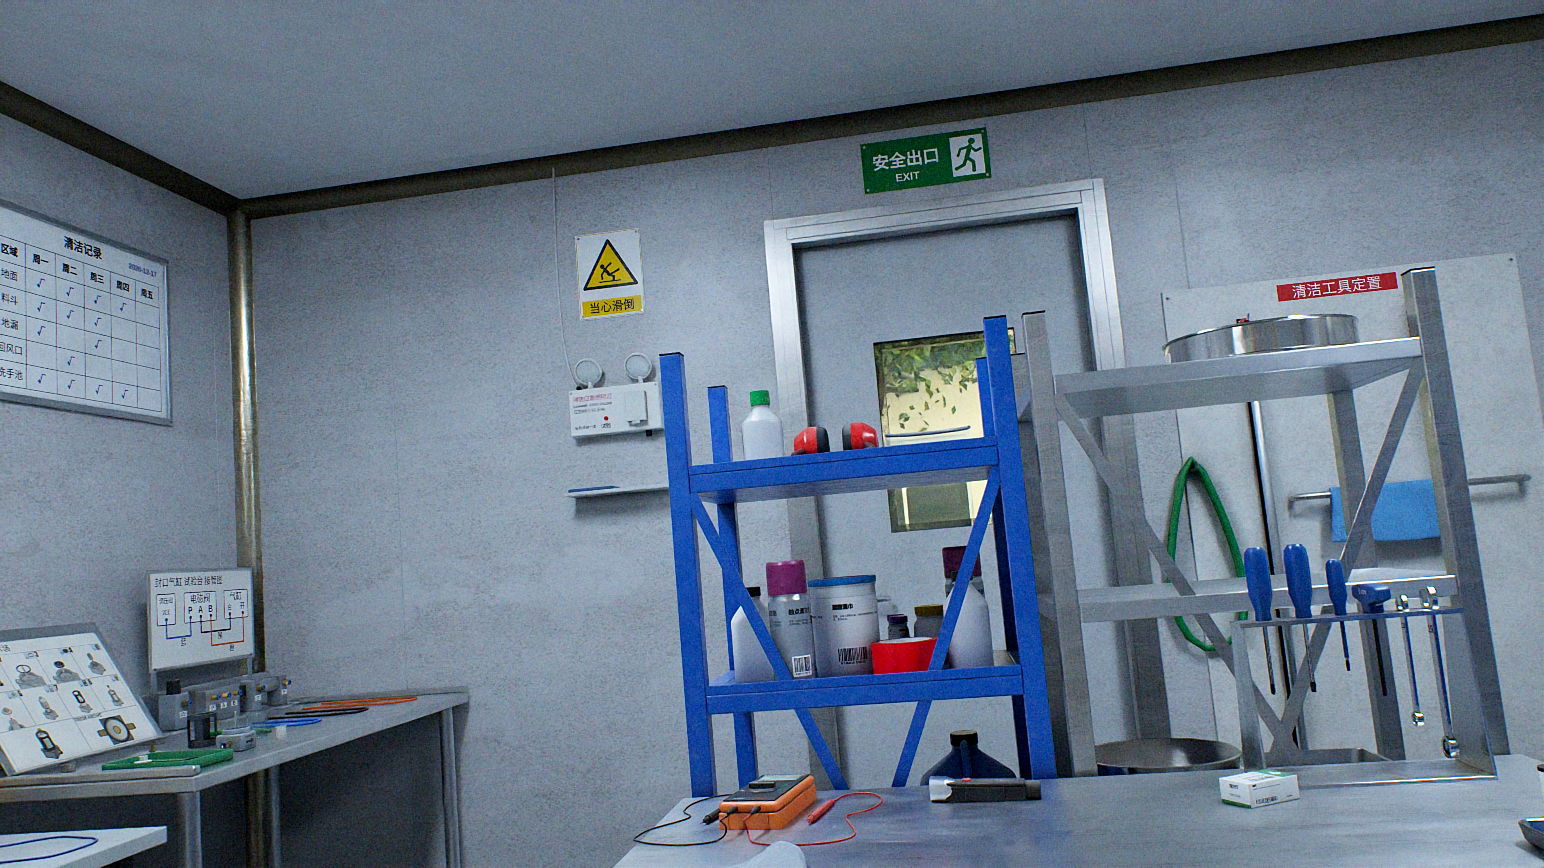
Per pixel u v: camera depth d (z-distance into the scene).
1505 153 2.935
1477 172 2.941
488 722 3.217
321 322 3.426
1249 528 2.934
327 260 3.443
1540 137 2.925
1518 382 2.866
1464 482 1.611
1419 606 2.851
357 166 3.268
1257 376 1.705
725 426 2.185
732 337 3.216
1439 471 1.621
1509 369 2.872
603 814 3.138
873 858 1.293
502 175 3.371
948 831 1.386
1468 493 1.608
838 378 3.217
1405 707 2.832
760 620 1.752
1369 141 2.992
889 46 2.780
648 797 3.123
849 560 3.161
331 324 3.420
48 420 2.676
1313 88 3.029
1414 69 2.992
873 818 1.486
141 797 2.854
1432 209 2.950
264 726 2.719
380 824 3.238
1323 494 2.848
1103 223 3.076
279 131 2.979
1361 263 2.965
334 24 2.446
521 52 2.648
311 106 2.844
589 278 3.299
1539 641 2.799
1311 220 2.996
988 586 3.093
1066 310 3.134
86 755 2.333
